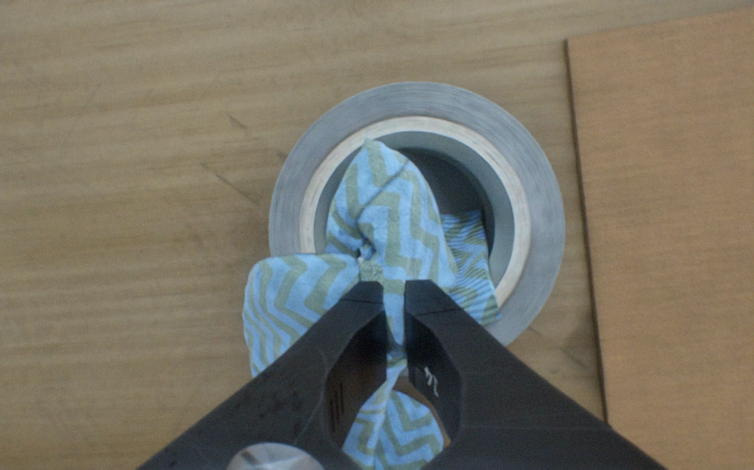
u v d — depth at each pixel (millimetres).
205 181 209
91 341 220
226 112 205
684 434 192
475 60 193
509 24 191
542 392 81
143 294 216
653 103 183
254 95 203
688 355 189
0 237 221
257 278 152
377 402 152
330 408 93
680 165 184
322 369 92
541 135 193
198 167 208
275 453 56
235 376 214
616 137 186
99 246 216
